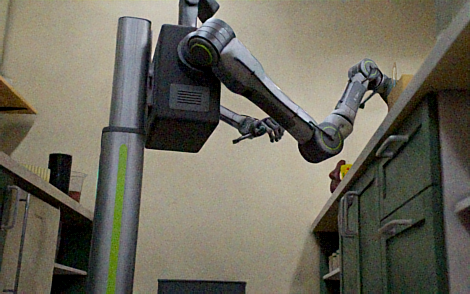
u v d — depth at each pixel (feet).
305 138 6.032
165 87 5.929
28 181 7.459
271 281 11.017
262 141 11.690
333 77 12.020
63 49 12.189
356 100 6.473
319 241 11.150
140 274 11.059
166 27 6.085
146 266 11.094
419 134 4.506
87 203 11.395
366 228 6.439
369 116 11.811
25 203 7.617
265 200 11.395
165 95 5.909
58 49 12.189
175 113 5.887
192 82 6.004
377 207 5.792
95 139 11.712
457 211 3.973
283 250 11.157
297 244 11.184
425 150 4.254
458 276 3.911
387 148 5.433
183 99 5.935
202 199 11.404
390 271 5.317
